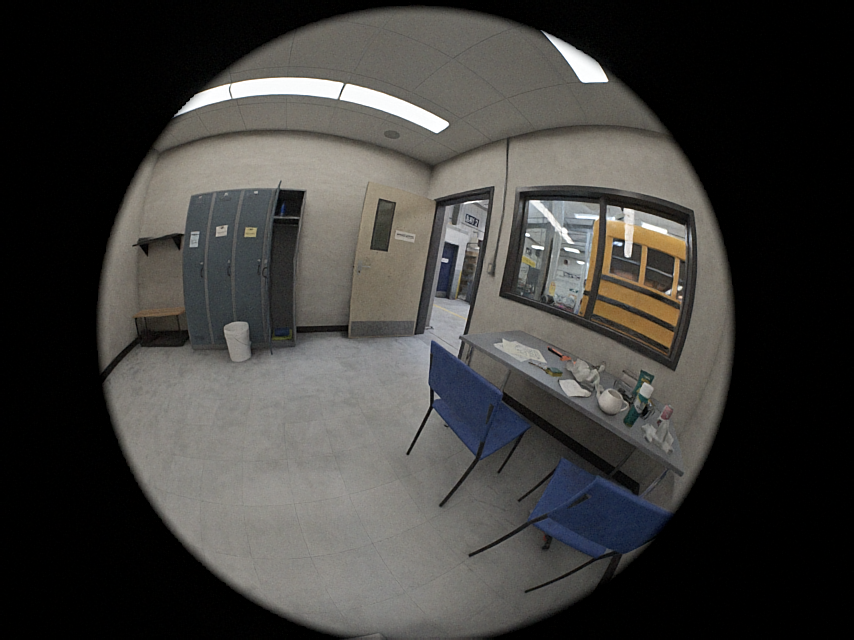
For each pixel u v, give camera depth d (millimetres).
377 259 2450
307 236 2117
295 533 417
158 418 396
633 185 519
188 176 708
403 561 419
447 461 1062
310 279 2342
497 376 1852
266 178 1495
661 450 196
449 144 1835
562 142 893
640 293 1639
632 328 1807
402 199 2291
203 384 989
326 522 539
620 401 454
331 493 709
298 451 895
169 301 1142
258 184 1470
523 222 1586
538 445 1189
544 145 1060
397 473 933
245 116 665
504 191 1579
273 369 1579
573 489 419
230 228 1238
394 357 2360
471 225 11711
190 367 1056
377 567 370
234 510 348
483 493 825
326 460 905
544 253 2638
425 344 2912
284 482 663
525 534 511
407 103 1089
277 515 464
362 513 645
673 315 1081
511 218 1596
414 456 1077
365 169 2121
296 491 644
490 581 279
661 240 1086
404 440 1198
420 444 1182
